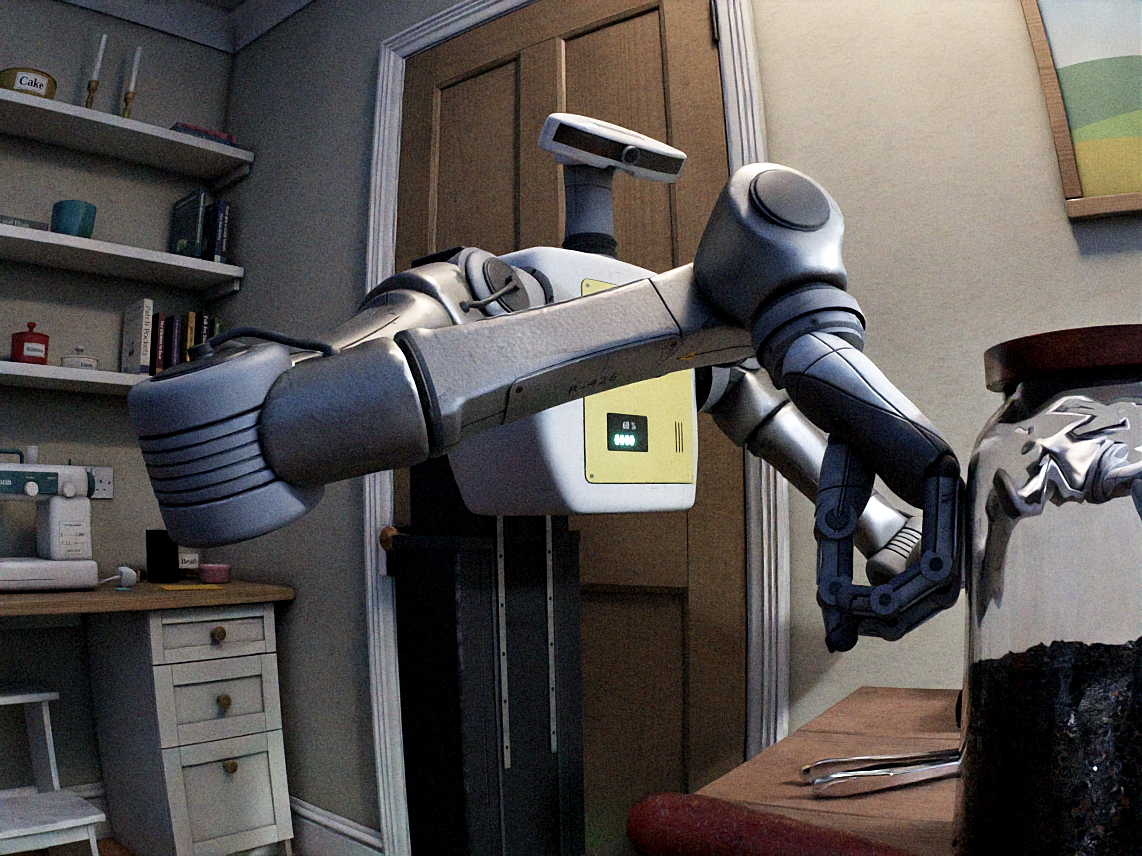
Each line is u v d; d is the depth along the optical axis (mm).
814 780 515
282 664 2091
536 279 879
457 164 1820
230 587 2011
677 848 403
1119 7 1008
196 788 1790
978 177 1171
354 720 1915
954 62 1190
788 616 1319
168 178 2294
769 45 1385
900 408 418
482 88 1793
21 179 1893
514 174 1721
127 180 2178
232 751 1883
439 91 1867
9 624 1786
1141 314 1021
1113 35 1019
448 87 1857
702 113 1459
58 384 1896
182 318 2203
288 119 2222
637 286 530
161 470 433
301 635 2043
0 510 1836
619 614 1521
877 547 1071
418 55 1914
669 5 1508
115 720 1882
